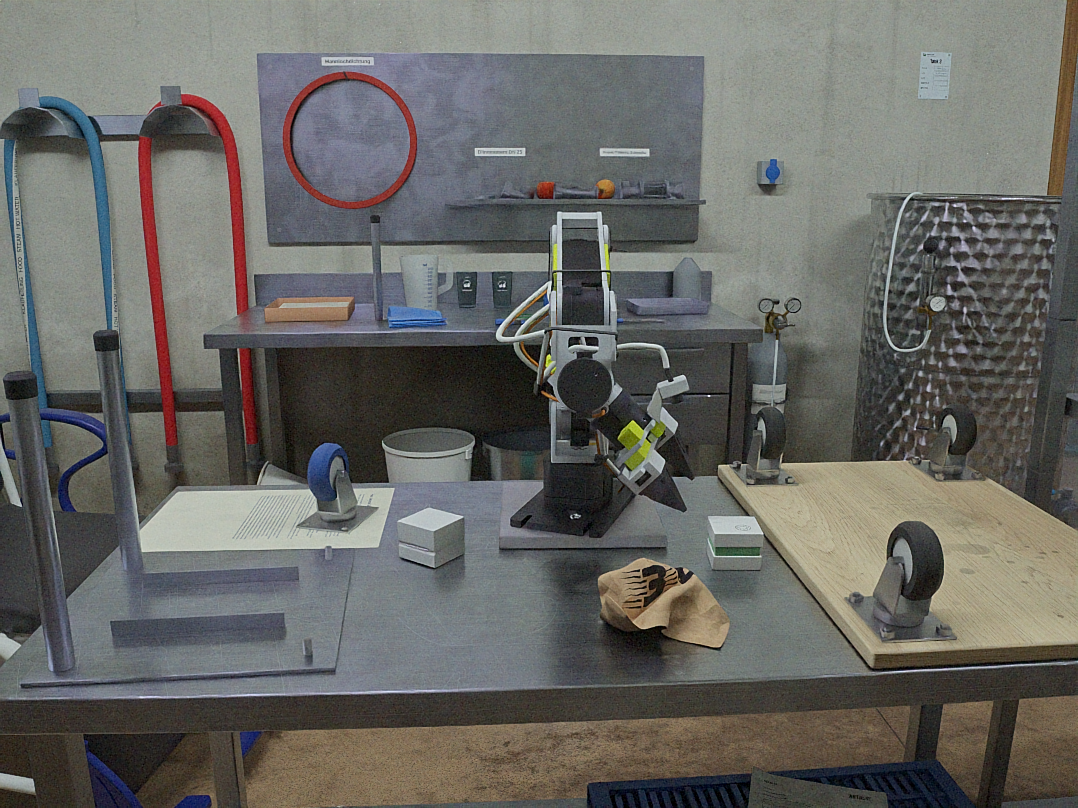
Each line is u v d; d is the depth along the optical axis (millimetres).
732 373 2519
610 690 859
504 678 870
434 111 2827
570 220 1291
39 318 2917
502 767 2002
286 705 841
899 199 2536
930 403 2566
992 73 2928
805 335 3101
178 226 2878
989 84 2936
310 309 2568
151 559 1127
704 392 2528
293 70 2770
